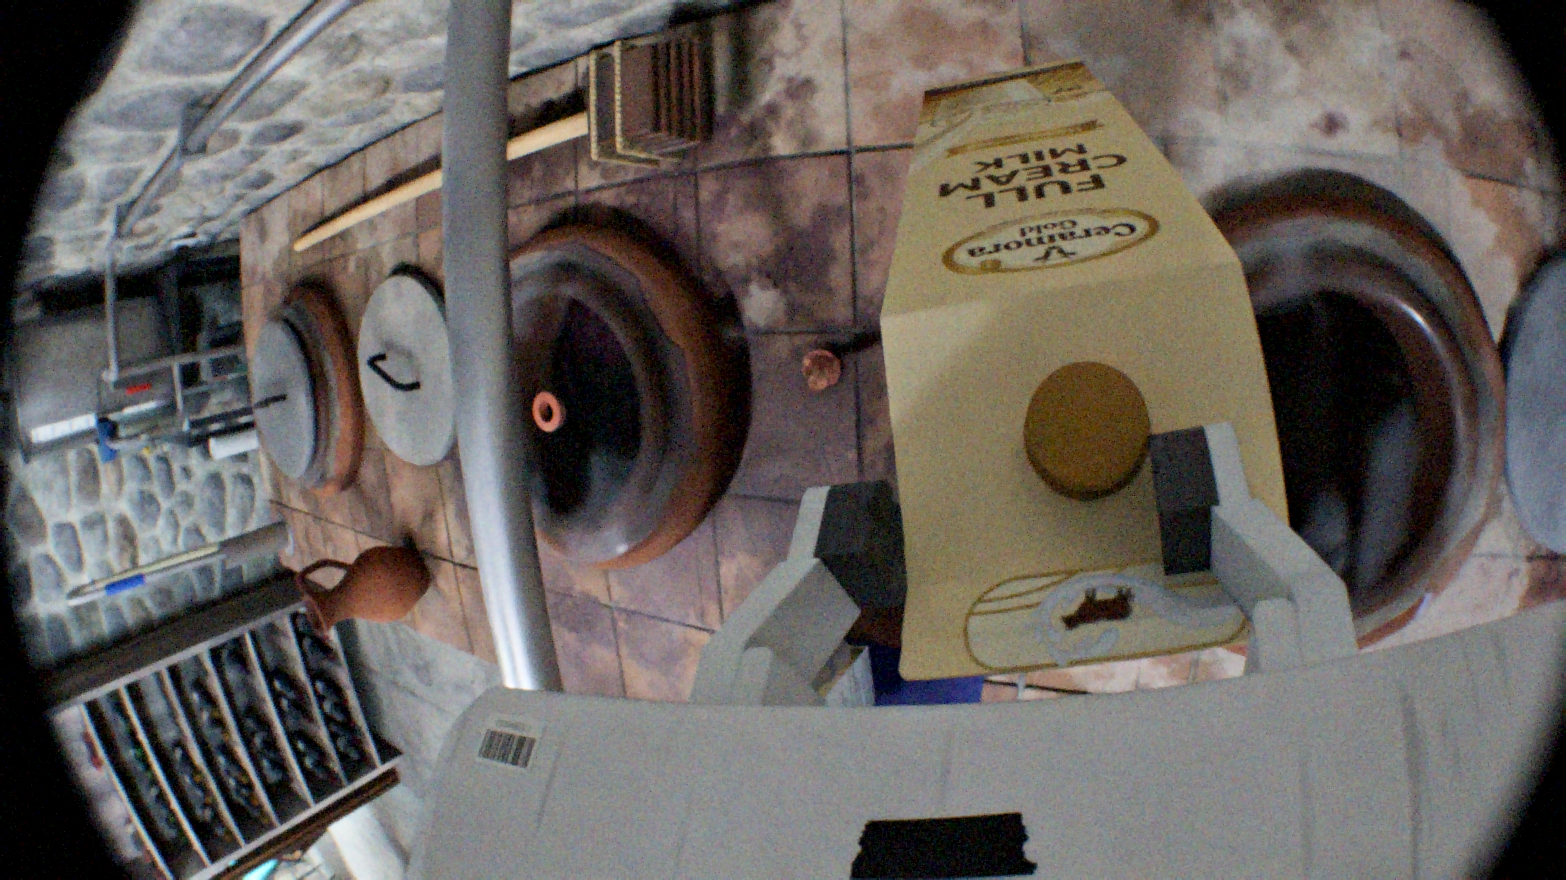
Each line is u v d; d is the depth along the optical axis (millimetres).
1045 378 116
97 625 1606
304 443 1087
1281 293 465
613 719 102
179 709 1707
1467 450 404
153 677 1816
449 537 1083
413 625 1206
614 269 754
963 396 131
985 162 190
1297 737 58
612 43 794
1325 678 60
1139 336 120
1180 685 71
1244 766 59
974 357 131
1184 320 117
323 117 829
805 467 758
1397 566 457
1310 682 61
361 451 1157
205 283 1969
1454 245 423
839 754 83
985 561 126
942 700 746
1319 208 452
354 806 2535
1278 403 977
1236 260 114
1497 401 397
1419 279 415
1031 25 558
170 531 1963
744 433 782
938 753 77
